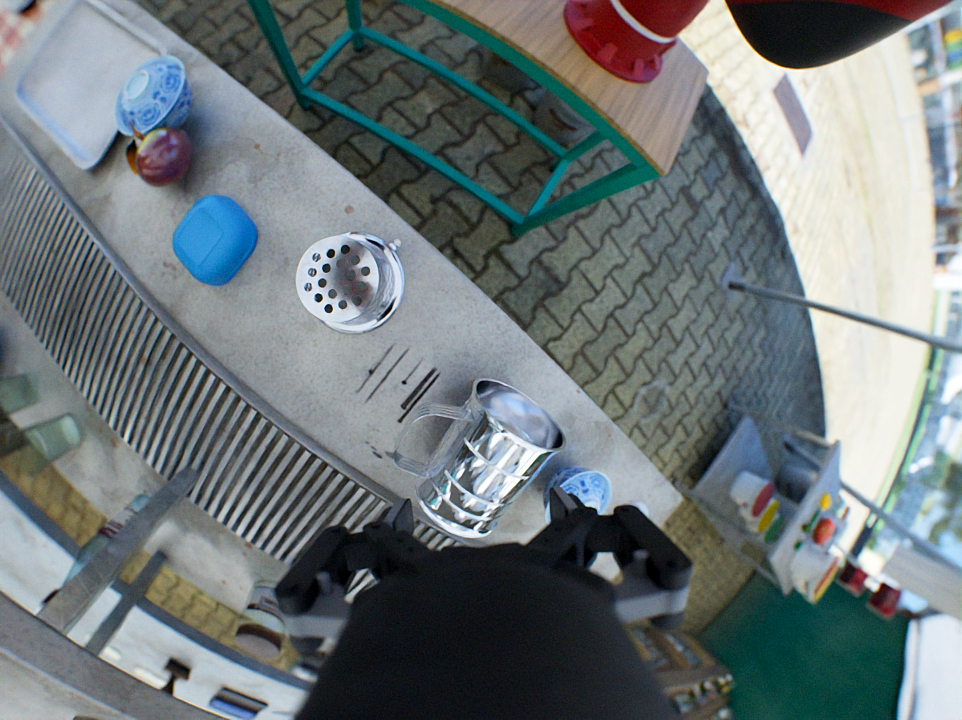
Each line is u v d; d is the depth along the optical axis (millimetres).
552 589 51
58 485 784
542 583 52
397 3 845
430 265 373
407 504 165
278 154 300
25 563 187
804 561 994
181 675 282
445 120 1021
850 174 1923
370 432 395
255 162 294
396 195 1043
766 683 1617
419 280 374
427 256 370
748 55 1283
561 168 1023
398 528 141
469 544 436
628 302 1351
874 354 2949
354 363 374
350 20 695
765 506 1461
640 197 1270
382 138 887
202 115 256
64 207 207
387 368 385
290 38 781
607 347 1362
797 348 1881
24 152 147
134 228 260
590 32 341
